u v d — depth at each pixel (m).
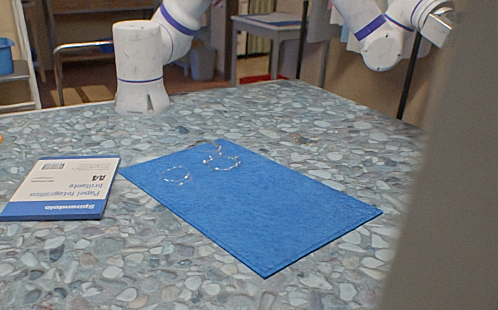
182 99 1.666
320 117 1.472
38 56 4.720
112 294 0.727
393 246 0.134
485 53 0.097
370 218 0.914
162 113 1.526
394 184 1.052
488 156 0.101
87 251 0.832
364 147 1.248
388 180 1.070
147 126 1.416
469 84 0.101
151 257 0.813
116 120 1.469
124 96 1.492
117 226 0.906
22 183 1.047
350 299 0.711
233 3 4.435
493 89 0.097
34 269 0.786
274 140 1.301
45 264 0.799
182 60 5.116
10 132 1.383
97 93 2.891
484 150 0.101
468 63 0.101
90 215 0.920
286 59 3.734
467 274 0.113
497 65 0.095
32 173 1.093
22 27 2.018
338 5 1.191
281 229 0.882
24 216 0.921
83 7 4.744
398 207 0.959
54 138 1.334
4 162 1.187
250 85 1.826
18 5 1.971
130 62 1.426
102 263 0.799
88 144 1.290
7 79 2.096
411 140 1.289
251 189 1.029
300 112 1.519
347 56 3.075
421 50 2.300
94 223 0.917
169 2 1.495
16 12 2.324
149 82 1.467
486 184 0.103
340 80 3.189
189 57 5.039
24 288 0.742
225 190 1.027
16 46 2.454
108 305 0.705
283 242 0.843
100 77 5.028
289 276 0.762
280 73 3.857
